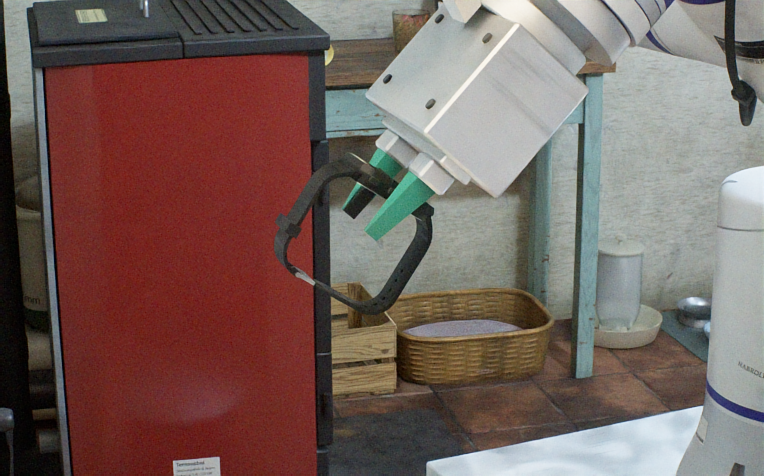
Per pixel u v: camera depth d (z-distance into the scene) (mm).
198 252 2717
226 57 2629
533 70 777
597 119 3600
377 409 3620
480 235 4063
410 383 3770
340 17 3811
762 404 1208
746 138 4163
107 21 2737
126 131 2626
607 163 4089
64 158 2623
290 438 2866
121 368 2746
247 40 2623
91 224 2661
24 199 3666
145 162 2649
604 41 799
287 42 2640
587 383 3759
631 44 831
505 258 4098
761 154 4187
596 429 1470
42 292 3426
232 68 2637
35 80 2610
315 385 2885
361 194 852
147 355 2750
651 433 1459
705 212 4199
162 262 2707
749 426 1220
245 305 2766
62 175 2631
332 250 3982
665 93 4069
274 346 2802
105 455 2790
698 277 4252
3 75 2890
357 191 853
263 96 2664
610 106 4042
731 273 1211
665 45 946
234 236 2724
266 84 2660
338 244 3981
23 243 3415
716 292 1241
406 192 800
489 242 4074
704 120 4119
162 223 2687
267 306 2776
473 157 780
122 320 2721
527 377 3799
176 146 2654
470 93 771
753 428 1218
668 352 3946
